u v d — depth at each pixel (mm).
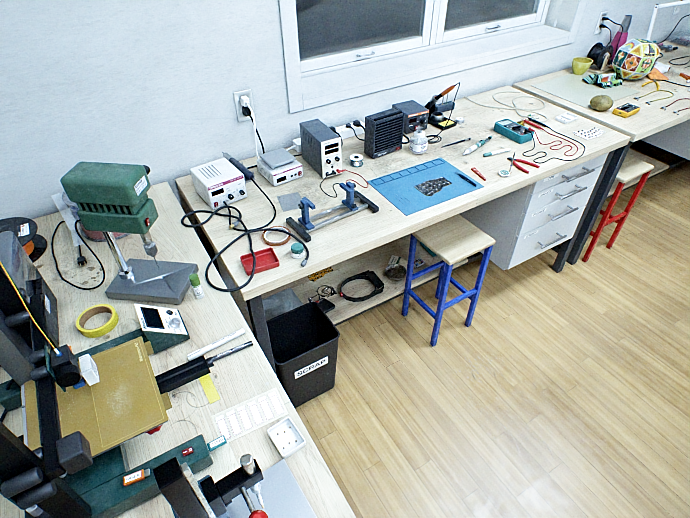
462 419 1794
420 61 2039
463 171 1696
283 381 1667
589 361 1993
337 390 1899
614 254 2529
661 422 1774
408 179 1653
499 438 1733
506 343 2073
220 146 1711
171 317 1112
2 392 949
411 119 1888
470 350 2046
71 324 1153
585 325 2147
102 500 785
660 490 1584
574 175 1889
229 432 927
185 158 1666
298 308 1773
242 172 1553
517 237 1955
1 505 828
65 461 641
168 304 1201
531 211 1875
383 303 2119
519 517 1524
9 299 850
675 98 2185
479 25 2239
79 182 990
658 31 2788
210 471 869
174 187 1710
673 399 1849
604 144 1843
